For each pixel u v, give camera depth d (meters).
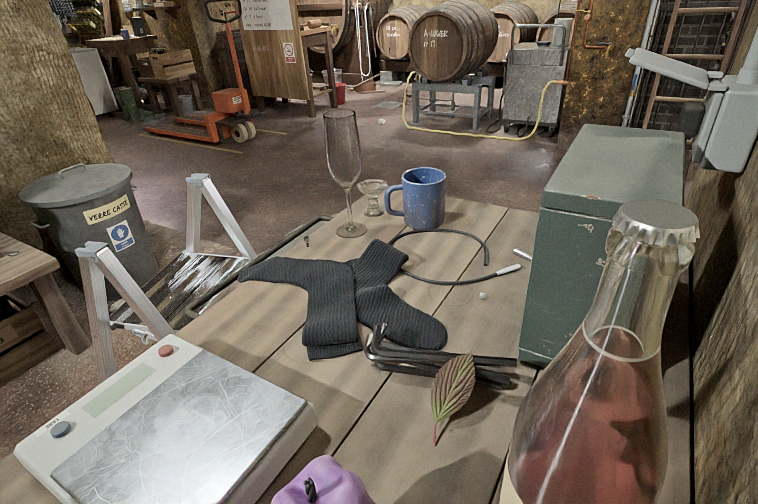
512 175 3.174
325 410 0.467
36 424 1.438
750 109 0.477
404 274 0.674
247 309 0.622
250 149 4.039
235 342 0.566
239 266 1.213
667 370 0.487
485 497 0.380
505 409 0.456
